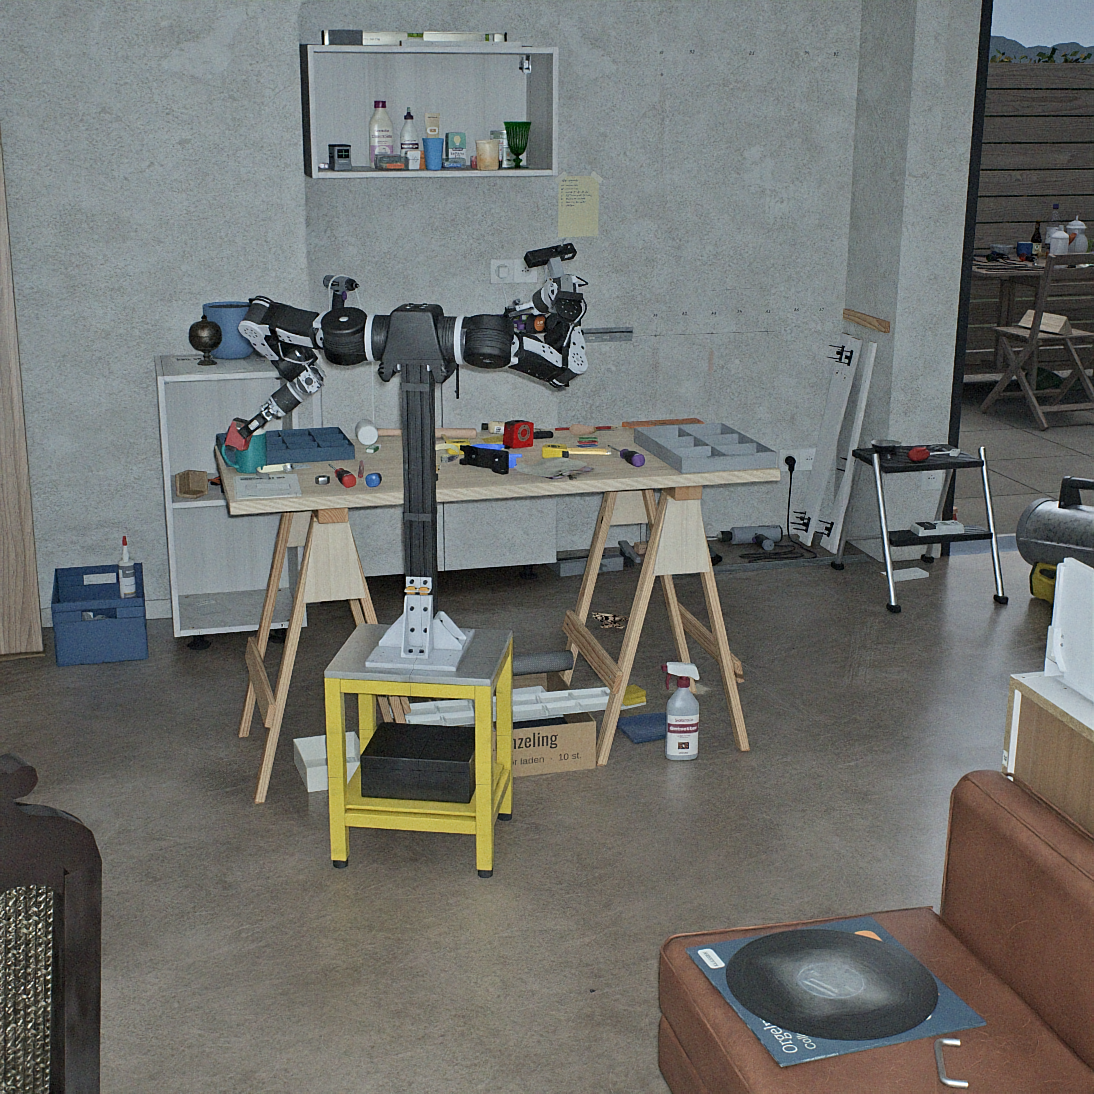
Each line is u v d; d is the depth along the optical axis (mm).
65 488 4991
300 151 4892
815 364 5993
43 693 4538
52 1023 1668
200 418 4981
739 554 5897
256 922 3310
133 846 3635
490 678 3369
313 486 3709
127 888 3447
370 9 5231
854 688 4599
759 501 6091
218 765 4066
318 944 3227
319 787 3922
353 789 3586
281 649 4895
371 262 5460
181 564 5094
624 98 5529
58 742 4203
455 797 3516
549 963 3161
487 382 5268
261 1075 2802
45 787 3936
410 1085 2775
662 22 5490
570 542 5937
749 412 5978
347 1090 2761
